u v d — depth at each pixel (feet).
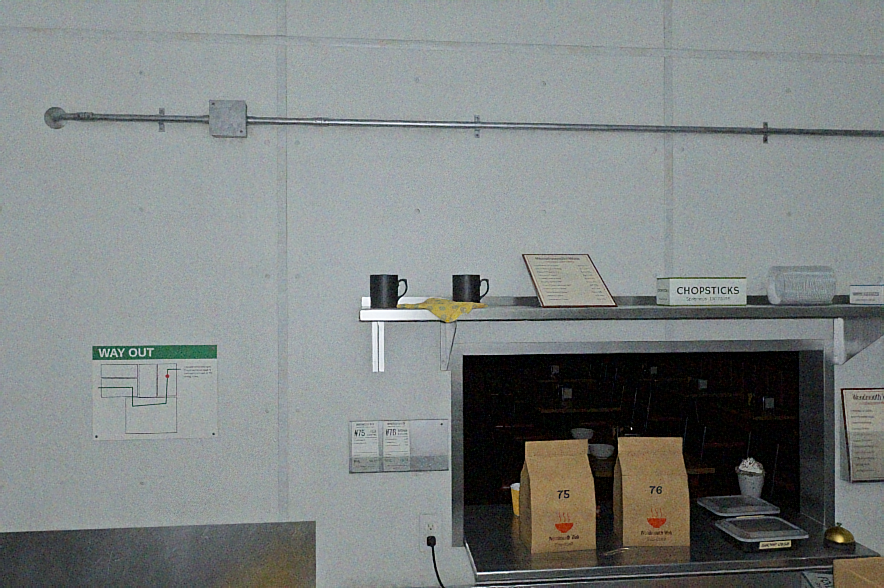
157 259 6.487
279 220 6.592
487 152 6.807
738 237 7.069
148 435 6.468
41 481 6.378
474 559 6.254
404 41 6.718
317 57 6.641
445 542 6.757
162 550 6.476
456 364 6.759
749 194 7.082
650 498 6.565
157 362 6.478
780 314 6.072
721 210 7.052
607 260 6.929
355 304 6.673
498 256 6.816
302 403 6.620
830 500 7.152
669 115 6.987
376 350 6.680
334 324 6.653
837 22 7.184
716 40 7.050
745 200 7.078
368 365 6.685
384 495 6.698
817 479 7.256
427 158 6.747
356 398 6.672
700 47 7.032
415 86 6.736
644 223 6.969
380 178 6.700
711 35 7.044
